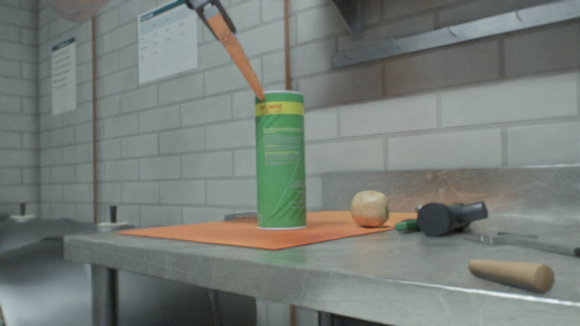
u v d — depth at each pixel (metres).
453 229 0.592
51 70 1.972
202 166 1.323
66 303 0.762
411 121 0.909
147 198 1.502
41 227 1.263
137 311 0.818
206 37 1.312
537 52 0.766
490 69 0.814
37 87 2.066
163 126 1.446
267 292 0.377
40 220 1.310
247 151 1.205
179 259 0.453
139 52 1.532
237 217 0.785
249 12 1.201
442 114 0.869
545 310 0.247
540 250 0.409
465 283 0.288
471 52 0.835
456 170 0.838
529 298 0.252
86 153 1.770
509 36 0.793
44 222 1.298
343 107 1.012
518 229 0.576
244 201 1.212
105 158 1.677
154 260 0.481
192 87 1.353
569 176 0.723
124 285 0.828
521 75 0.781
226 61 1.258
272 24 1.149
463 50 0.844
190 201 1.358
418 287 0.293
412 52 0.908
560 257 0.372
